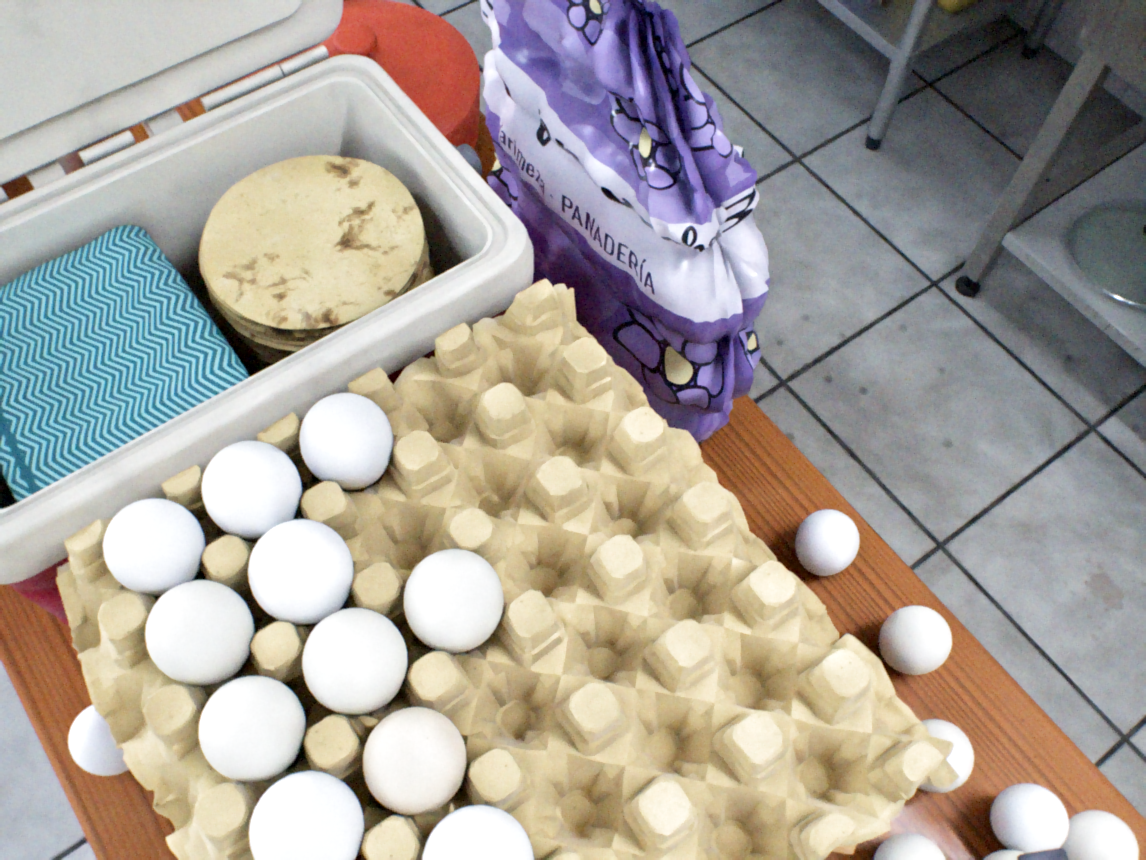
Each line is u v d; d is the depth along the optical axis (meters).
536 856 0.423
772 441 0.784
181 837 0.439
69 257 0.591
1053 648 1.703
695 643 0.447
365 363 0.543
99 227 0.603
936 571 1.764
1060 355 1.991
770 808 0.440
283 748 0.415
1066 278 1.828
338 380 0.539
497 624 0.455
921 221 2.146
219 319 0.627
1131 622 1.730
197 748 0.439
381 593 0.454
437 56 0.857
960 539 1.795
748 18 2.436
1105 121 2.306
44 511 0.483
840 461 1.863
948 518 1.814
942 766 0.448
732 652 0.476
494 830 0.391
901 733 0.477
